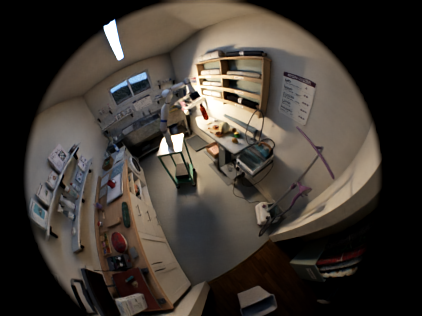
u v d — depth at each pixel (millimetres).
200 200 1850
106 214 942
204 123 1627
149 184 2217
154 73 1689
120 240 667
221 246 1364
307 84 342
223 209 1698
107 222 879
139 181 1833
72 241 343
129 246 724
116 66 843
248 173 1093
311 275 477
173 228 1615
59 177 389
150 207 1623
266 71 525
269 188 1505
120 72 1188
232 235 1435
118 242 641
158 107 2431
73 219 455
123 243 667
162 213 1792
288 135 823
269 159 1056
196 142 2759
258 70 615
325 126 412
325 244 546
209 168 2232
